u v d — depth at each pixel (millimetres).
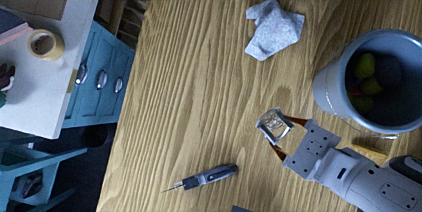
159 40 911
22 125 834
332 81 711
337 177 401
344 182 409
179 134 898
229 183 891
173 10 915
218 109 901
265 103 901
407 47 668
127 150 897
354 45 634
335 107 748
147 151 896
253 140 896
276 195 888
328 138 464
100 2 1156
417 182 381
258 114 899
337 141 484
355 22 910
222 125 898
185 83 905
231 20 912
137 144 897
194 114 900
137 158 895
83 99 1031
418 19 909
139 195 891
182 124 899
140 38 911
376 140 894
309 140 488
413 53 669
